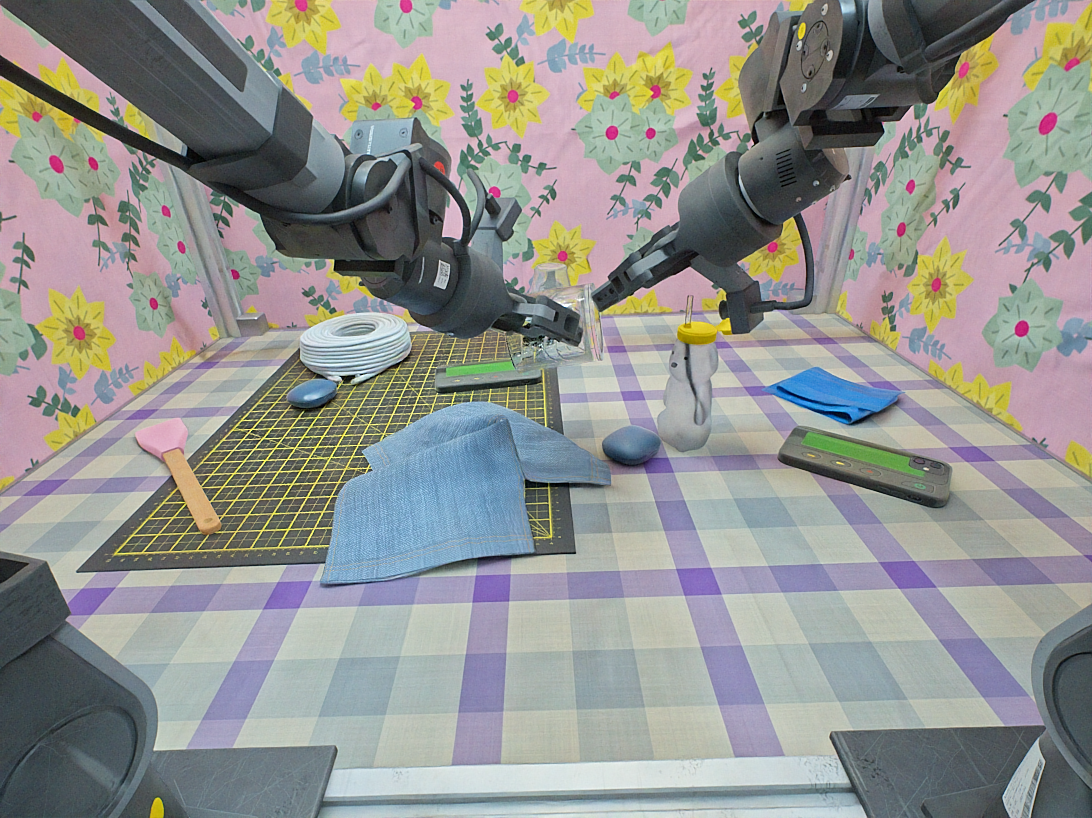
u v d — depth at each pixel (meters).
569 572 0.462
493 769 0.286
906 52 0.260
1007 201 0.626
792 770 0.280
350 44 0.825
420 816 0.269
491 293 0.440
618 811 0.268
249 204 0.269
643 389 0.761
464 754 0.333
